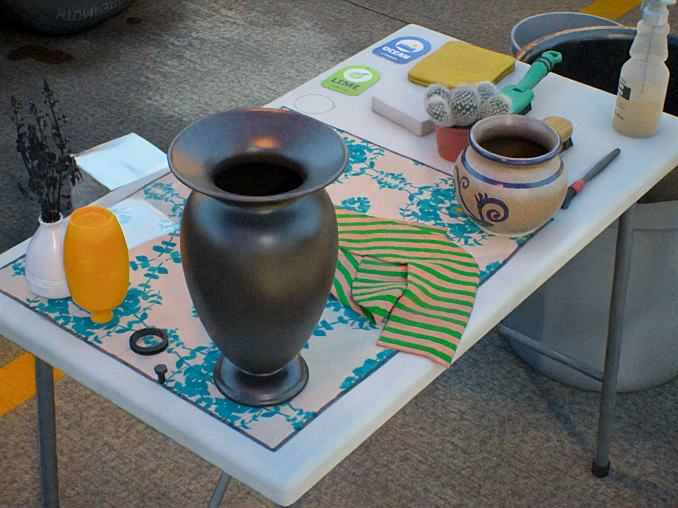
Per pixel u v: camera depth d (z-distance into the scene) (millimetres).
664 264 2399
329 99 2060
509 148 1812
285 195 1272
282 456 1412
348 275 1669
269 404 1468
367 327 1595
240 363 1443
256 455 1412
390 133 1978
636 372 2567
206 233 1332
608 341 2233
